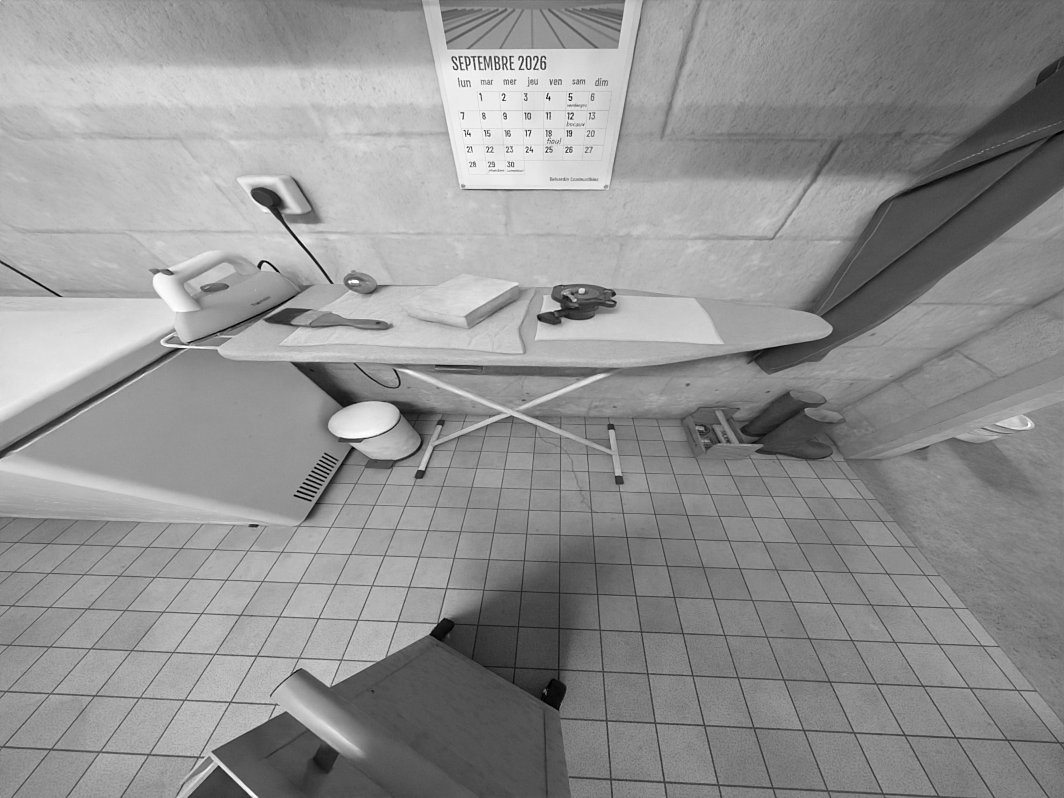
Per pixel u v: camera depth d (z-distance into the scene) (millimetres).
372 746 265
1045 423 1420
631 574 945
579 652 805
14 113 521
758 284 774
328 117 514
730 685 758
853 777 652
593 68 449
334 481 1189
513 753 456
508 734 499
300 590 912
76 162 584
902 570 953
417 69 460
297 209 607
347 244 713
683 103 484
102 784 645
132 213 666
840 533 1039
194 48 449
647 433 1374
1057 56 429
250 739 289
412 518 1078
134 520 1006
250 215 663
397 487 1170
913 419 1040
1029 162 455
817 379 1120
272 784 259
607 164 553
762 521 1070
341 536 1031
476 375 1169
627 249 700
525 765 441
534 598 897
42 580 932
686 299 674
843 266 643
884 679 767
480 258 731
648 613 870
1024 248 669
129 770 658
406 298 680
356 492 1154
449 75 460
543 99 480
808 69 447
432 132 526
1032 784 645
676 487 1170
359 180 595
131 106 508
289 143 547
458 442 1335
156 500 661
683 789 640
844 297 685
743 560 975
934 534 1036
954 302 801
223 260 603
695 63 446
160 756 673
